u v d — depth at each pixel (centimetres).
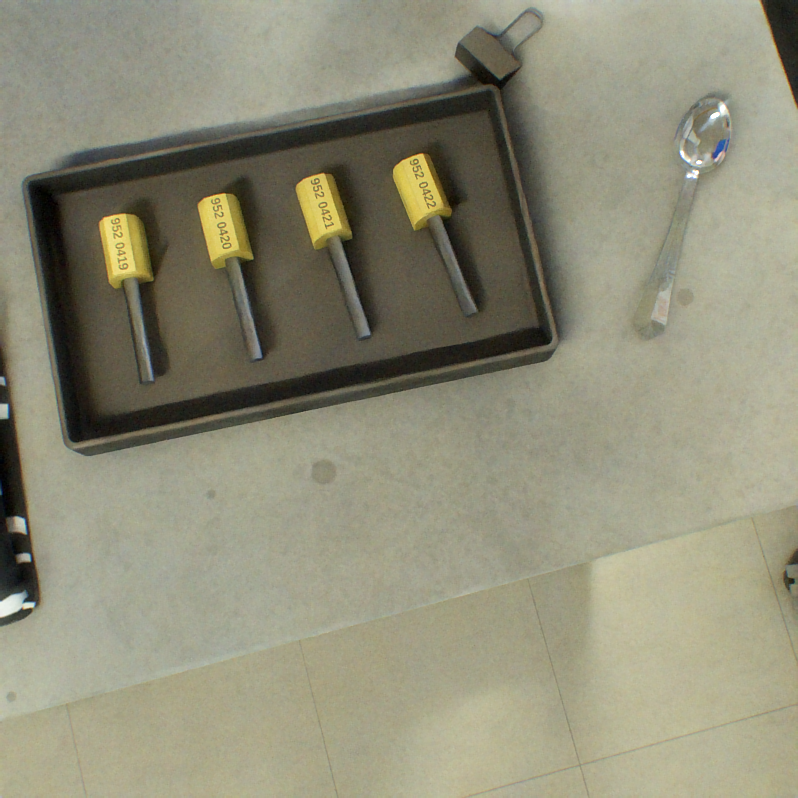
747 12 66.1
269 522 61.2
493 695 147.2
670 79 65.4
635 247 63.7
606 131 64.9
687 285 63.4
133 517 61.2
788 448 61.9
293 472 61.6
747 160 64.6
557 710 147.0
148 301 62.7
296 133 62.3
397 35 65.8
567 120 65.0
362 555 60.9
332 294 62.8
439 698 147.2
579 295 63.3
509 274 63.1
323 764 145.8
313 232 61.7
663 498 61.4
